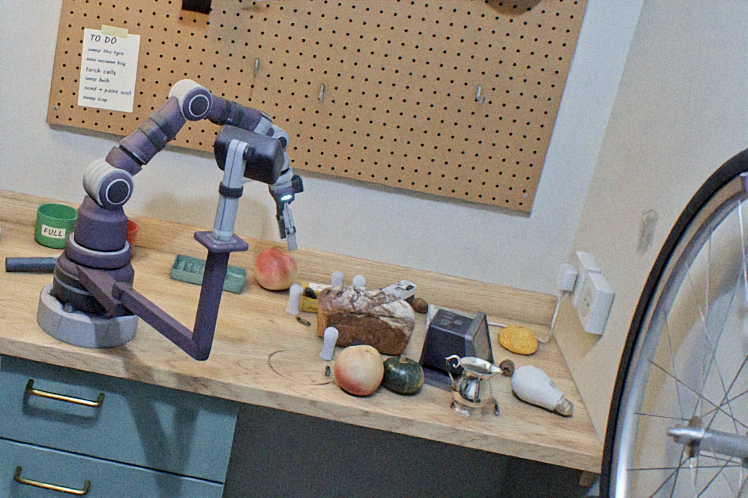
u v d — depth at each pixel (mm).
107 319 2087
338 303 2197
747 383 1569
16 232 2493
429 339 2155
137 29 2372
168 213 2507
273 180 1782
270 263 2384
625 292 2077
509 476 2563
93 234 2064
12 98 2471
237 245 1769
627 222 2131
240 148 1726
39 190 2525
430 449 2601
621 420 1749
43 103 2466
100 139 2475
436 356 2157
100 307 2087
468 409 2056
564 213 2407
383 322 2203
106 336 2084
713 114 1840
